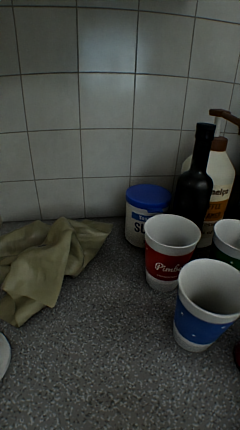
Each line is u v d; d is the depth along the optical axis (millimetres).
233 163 512
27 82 365
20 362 247
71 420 198
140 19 332
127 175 496
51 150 442
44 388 224
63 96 388
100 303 334
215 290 278
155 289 360
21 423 192
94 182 494
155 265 324
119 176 494
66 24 323
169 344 277
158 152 475
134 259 423
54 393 220
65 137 431
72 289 356
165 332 293
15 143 422
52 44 337
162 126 445
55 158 452
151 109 423
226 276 262
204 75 396
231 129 464
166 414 205
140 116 428
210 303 288
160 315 317
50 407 207
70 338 282
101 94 396
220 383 231
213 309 286
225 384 230
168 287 349
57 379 234
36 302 301
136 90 400
